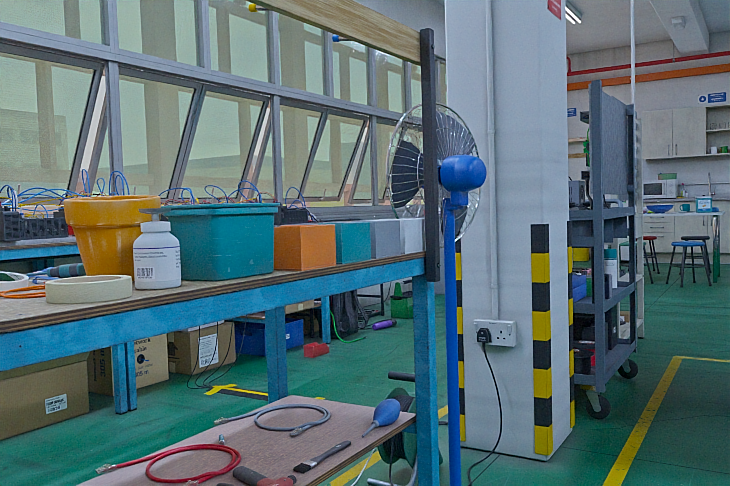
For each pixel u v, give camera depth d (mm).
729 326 4545
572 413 2528
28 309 742
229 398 3174
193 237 989
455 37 2342
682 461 2241
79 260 3495
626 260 9316
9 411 2707
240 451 1374
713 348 3900
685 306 5442
